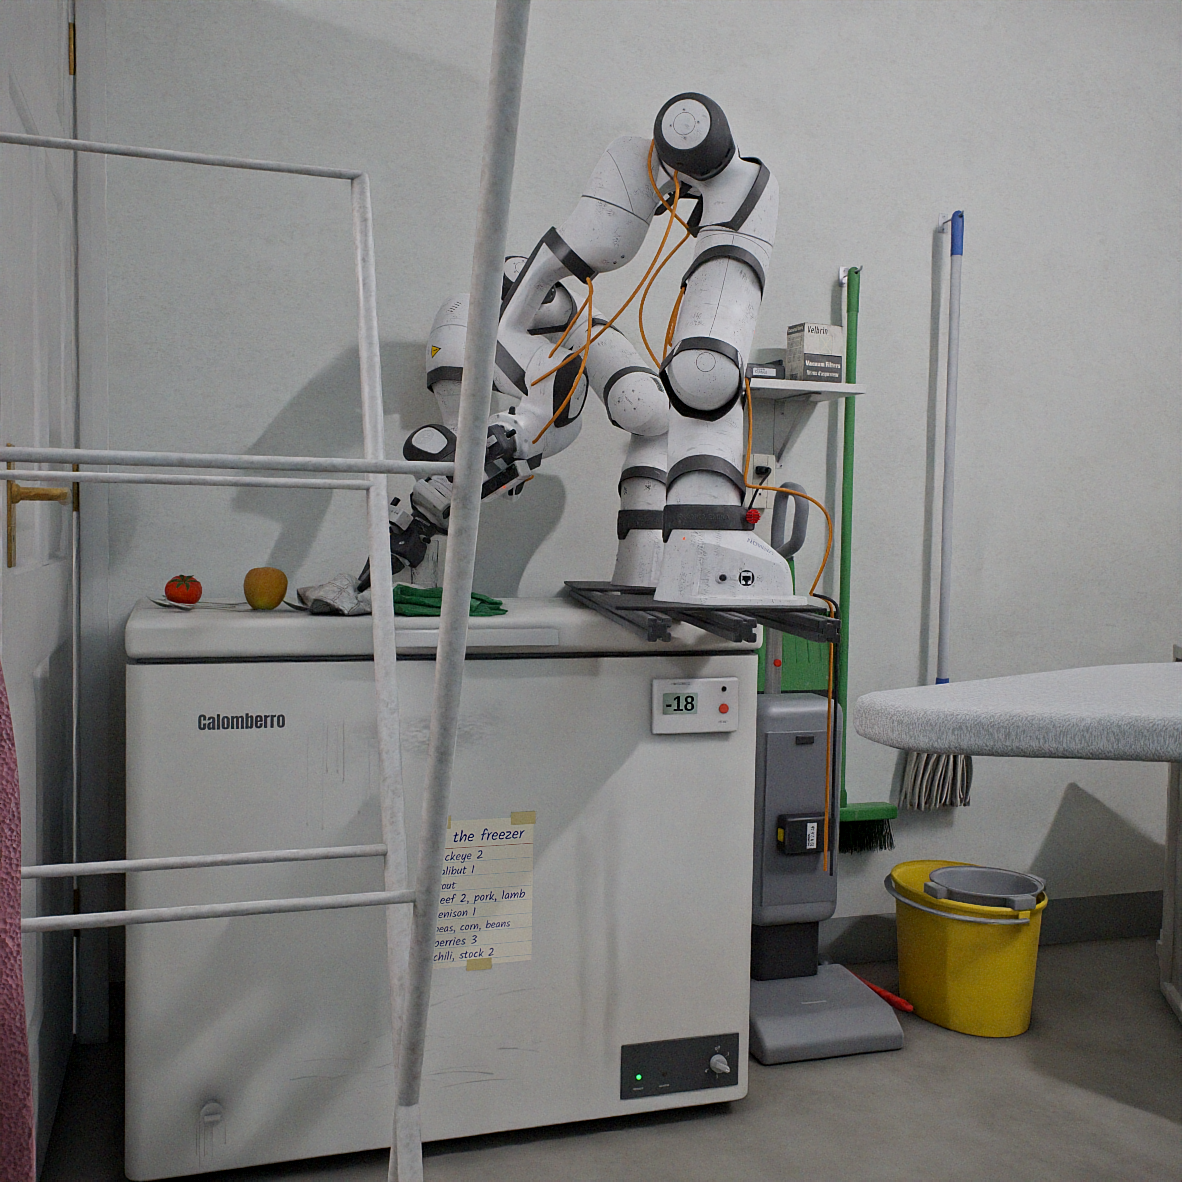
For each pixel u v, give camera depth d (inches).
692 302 71.16
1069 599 121.10
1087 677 39.52
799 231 110.19
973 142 115.04
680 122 69.08
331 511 99.09
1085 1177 78.15
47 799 77.64
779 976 101.82
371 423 33.68
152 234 93.94
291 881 74.76
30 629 69.28
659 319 106.64
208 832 73.13
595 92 103.82
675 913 82.57
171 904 72.72
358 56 97.82
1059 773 121.86
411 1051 28.11
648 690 81.11
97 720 94.11
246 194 95.83
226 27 94.75
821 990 100.19
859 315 112.46
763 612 74.41
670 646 81.31
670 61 105.67
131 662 72.62
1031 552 119.47
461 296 91.76
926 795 114.05
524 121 102.13
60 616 84.80
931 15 112.99
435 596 79.87
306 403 98.04
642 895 81.77
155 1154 73.24
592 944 80.89
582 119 103.61
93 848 94.53
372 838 76.11
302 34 96.46
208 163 34.68
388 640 31.97
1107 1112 87.00
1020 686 36.81
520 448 73.60
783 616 69.90
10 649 61.68
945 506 113.37
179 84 93.95
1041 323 118.38
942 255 114.72
